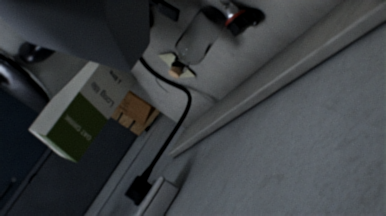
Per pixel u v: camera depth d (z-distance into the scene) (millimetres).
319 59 500
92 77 952
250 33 663
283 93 574
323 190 320
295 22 593
